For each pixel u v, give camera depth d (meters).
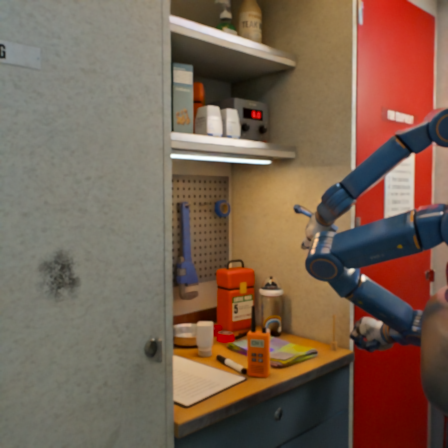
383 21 1.530
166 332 0.981
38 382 0.798
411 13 1.658
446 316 1.003
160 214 0.957
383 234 1.026
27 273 0.779
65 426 0.834
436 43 1.810
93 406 0.870
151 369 0.955
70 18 0.814
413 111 1.694
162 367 0.974
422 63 1.729
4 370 0.760
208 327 1.391
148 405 0.953
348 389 1.468
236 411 1.108
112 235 0.884
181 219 1.623
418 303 1.775
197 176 1.700
